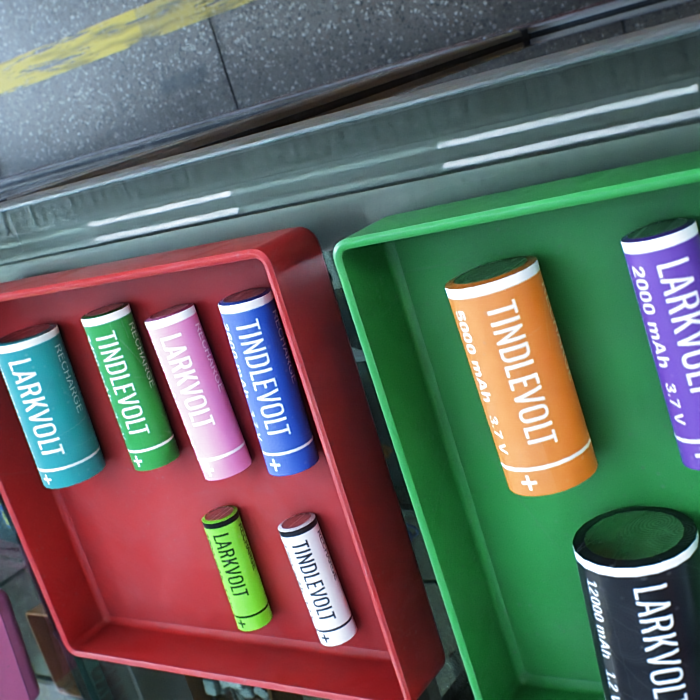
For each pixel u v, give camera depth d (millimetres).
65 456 415
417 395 321
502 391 281
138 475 428
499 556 338
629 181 243
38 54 1733
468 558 335
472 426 324
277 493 386
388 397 309
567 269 285
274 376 343
